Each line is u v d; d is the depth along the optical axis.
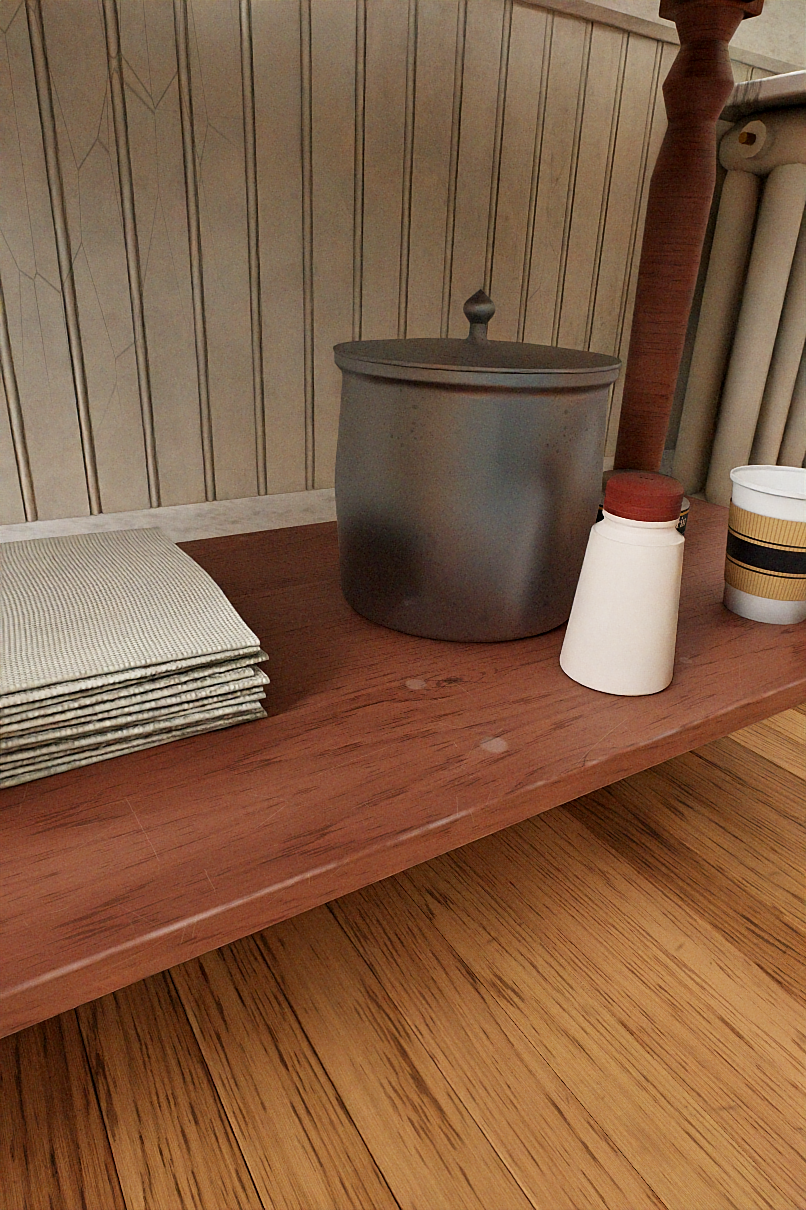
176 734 0.343
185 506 0.782
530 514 0.417
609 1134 0.410
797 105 0.861
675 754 0.381
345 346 0.447
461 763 0.340
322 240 0.762
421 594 0.439
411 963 0.506
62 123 0.616
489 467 0.404
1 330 0.645
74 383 0.691
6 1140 0.394
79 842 0.284
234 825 0.296
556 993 0.489
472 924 0.539
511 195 0.858
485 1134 0.408
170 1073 0.430
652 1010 0.481
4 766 0.309
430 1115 0.415
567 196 0.901
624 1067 0.445
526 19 0.794
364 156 0.756
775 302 0.918
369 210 0.778
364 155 0.755
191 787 0.317
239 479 0.805
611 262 0.969
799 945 0.534
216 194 0.696
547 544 0.431
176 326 0.718
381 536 0.437
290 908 0.275
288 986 0.486
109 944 0.242
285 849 0.285
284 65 0.688
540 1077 0.437
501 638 0.449
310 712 0.374
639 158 0.935
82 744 0.320
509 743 0.356
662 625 0.392
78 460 0.714
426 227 0.817
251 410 0.785
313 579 0.537
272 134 0.703
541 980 0.498
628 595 0.385
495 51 0.789
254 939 0.520
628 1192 0.383
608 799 0.677
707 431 1.029
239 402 0.776
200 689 0.341
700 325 0.996
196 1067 0.434
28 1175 0.379
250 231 0.724
